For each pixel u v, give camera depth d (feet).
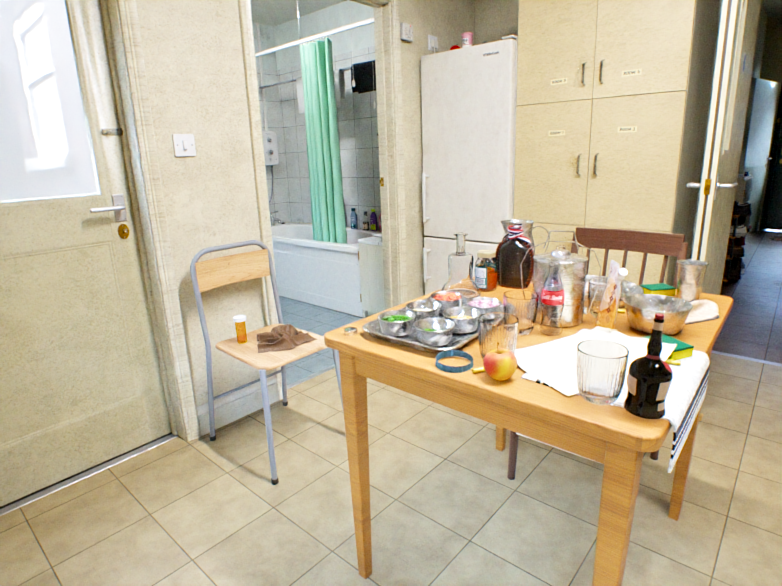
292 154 15.557
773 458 5.794
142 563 4.609
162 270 6.067
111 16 5.384
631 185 7.312
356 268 11.446
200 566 4.562
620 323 3.780
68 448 5.873
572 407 2.562
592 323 3.806
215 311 6.771
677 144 6.780
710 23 7.205
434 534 4.879
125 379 6.311
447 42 9.826
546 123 7.973
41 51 5.125
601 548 2.649
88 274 5.790
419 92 9.393
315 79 11.327
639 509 5.082
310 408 7.510
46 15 5.106
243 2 6.302
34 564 4.612
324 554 4.672
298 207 15.945
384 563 4.541
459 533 4.878
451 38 9.907
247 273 6.727
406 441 6.540
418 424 6.950
